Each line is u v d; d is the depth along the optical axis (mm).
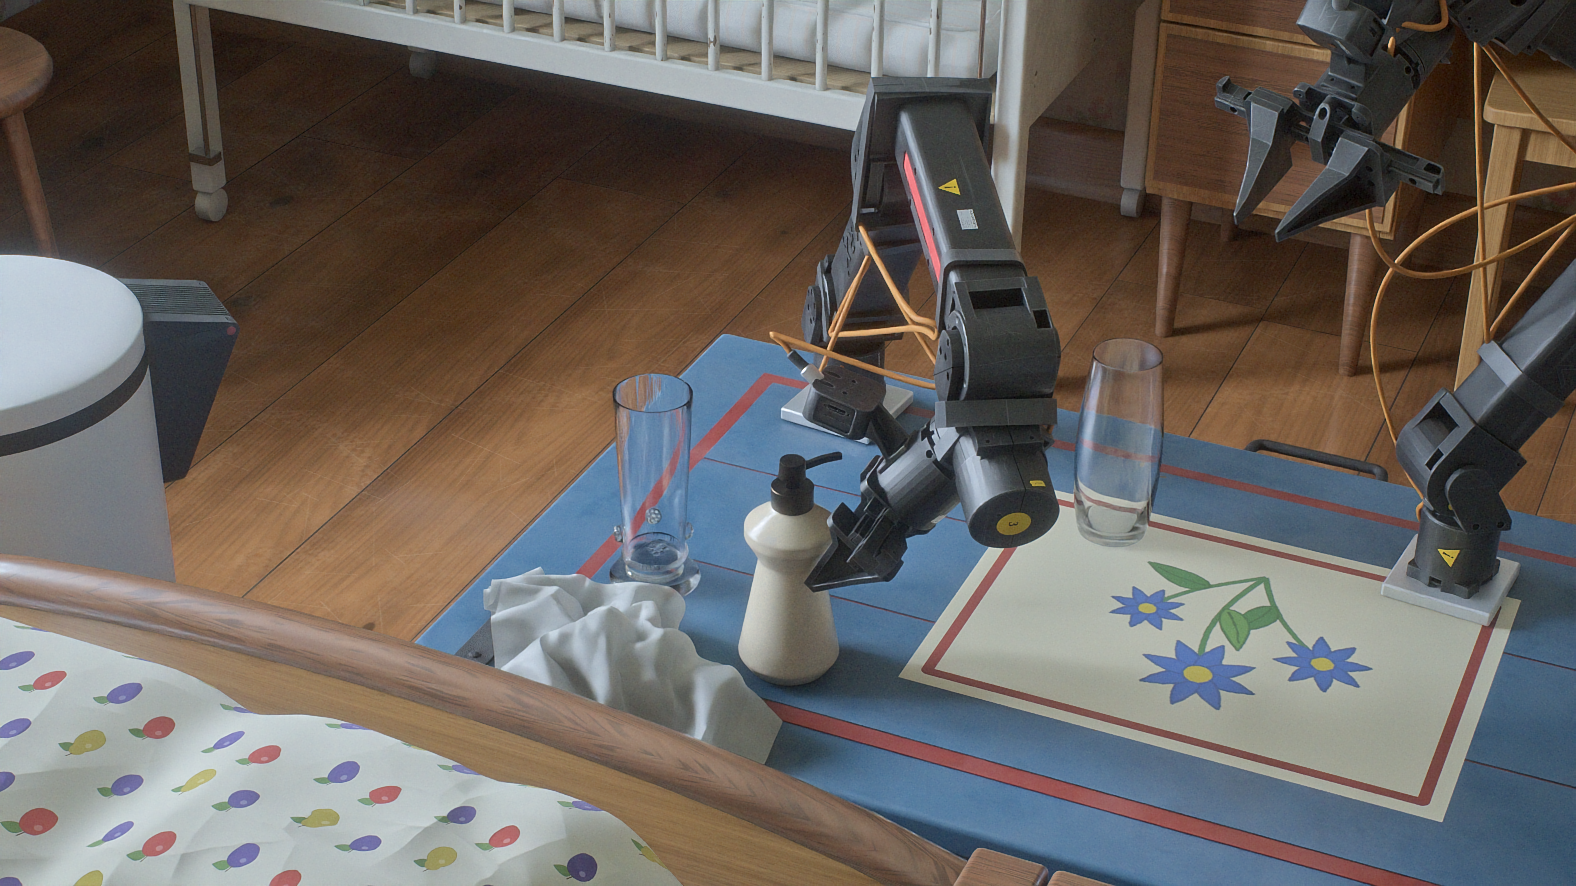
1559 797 1792
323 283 3645
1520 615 1985
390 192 3908
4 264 2352
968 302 1703
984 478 1705
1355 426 3342
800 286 3660
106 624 1799
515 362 3455
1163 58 3305
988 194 1781
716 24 3262
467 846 1451
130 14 4472
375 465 3220
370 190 3913
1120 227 3842
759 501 2111
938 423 1734
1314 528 2089
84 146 4037
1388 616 1981
